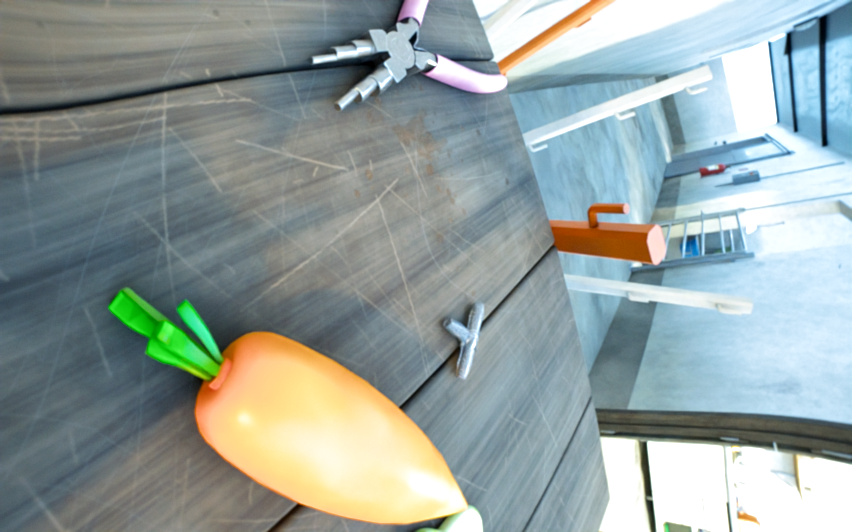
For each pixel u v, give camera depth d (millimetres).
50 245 85
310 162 151
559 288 306
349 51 158
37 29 86
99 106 96
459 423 198
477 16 270
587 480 322
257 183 134
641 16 965
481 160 243
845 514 3208
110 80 98
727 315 2556
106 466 87
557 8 692
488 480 211
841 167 4208
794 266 2720
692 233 4495
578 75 2376
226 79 132
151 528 92
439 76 209
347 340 154
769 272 2795
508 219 258
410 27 187
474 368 212
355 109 171
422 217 196
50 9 89
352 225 163
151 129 107
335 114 163
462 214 221
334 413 99
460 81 219
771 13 1932
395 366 171
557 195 2584
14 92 82
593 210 269
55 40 89
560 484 280
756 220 3970
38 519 77
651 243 238
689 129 9397
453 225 213
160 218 108
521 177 280
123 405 93
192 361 91
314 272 147
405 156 192
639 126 5694
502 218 252
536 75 1732
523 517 236
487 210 240
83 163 92
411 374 177
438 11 232
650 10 914
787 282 2576
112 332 94
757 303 2515
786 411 1657
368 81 164
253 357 95
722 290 2873
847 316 2052
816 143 5479
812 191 3867
